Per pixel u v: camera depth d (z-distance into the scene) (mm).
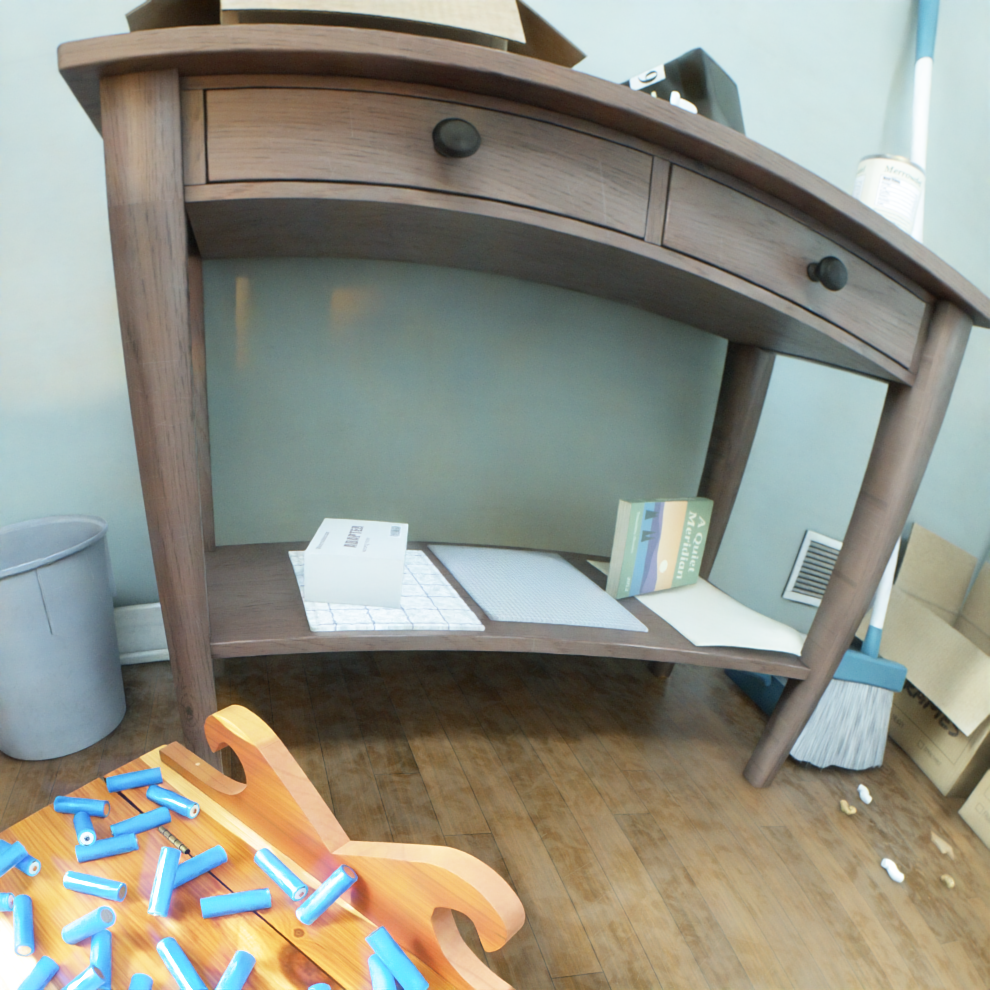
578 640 560
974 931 562
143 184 210
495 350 588
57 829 484
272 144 200
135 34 107
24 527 680
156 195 219
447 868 328
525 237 285
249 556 705
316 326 562
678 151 170
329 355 595
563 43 136
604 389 621
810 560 804
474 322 557
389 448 705
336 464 721
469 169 215
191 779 512
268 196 236
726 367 522
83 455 666
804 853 649
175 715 812
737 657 573
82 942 410
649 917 581
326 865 423
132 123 169
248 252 414
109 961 388
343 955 403
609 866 627
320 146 203
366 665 901
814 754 758
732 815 691
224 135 191
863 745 748
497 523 800
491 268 430
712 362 558
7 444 630
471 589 627
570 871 622
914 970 526
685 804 701
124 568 811
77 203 382
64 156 323
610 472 726
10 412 595
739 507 749
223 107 172
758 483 708
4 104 243
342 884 392
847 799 731
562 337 564
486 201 237
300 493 752
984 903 596
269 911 427
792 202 174
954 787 746
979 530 663
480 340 578
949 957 536
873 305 225
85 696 712
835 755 758
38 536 694
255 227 314
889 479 366
